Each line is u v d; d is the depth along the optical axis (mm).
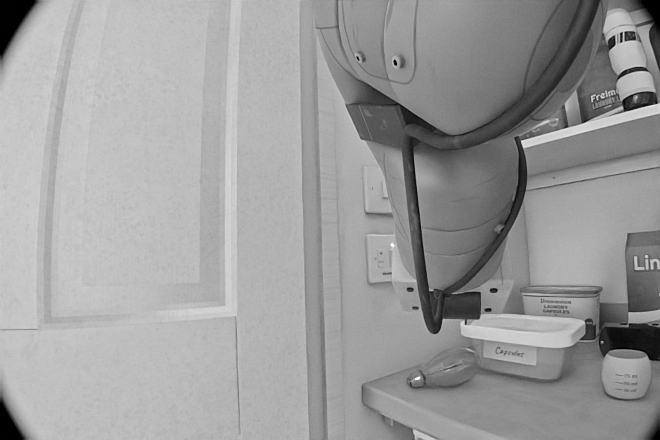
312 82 538
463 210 150
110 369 321
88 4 341
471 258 188
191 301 380
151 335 346
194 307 381
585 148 677
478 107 83
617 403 375
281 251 435
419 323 635
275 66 457
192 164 390
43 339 291
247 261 411
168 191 374
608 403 381
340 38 112
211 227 398
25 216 293
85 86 336
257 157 431
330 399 486
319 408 487
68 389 297
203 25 411
